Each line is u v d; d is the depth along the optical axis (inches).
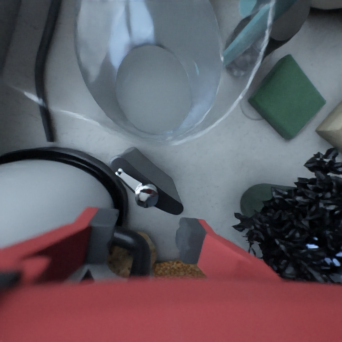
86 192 6.34
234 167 9.97
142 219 10.05
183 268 11.17
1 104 7.15
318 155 6.61
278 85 8.11
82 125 7.81
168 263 11.20
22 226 3.99
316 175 6.26
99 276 10.83
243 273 2.00
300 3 5.43
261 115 9.01
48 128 7.35
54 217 4.70
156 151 8.80
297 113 8.75
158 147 8.75
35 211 4.44
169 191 6.24
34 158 7.01
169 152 8.94
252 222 6.49
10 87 7.02
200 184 9.95
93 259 2.31
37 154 7.28
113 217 2.49
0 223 3.77
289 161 10.48
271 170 10.48
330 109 9.77
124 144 8.40
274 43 5.70
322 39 8.48
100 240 2.27
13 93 7.09
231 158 9.73
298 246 6.26
